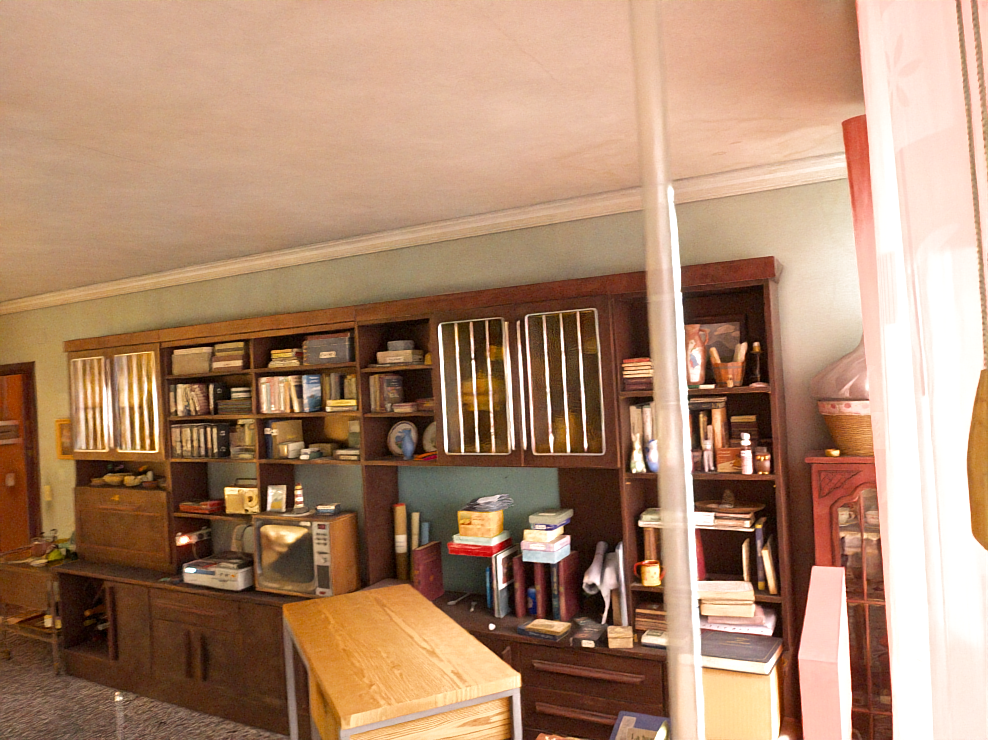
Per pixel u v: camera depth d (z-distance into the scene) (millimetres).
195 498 4430
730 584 2738
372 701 1844
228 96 1911
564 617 3117
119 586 4257
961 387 437
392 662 2098
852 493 2580
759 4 1563
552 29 1639
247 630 3745
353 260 3961
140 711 4022
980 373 388
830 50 1816
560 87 1982
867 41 728
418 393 3740
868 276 1859
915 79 454
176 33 1551
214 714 3927
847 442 2615
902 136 471
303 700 3530
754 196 2964
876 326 1851
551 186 3043
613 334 2968
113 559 4589
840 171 2790
